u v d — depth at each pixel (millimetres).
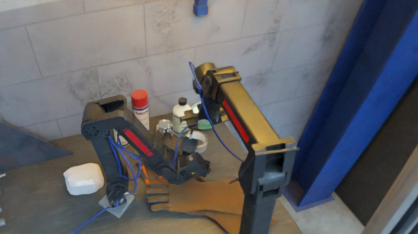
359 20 1185
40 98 1097
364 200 1730
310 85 1438
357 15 1178
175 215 952
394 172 1495
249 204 607
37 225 964
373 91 1214
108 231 931
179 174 856
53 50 978
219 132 1202
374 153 1593
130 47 1045
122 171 869
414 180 565
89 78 1092
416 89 1290
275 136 534
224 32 1098
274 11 1085
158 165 813
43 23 906
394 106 1348
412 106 1326
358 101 1409
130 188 1041
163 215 956
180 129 1165
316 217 1852
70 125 1227
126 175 910
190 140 904
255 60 1233
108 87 1142
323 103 1529
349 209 1865
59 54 994
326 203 1915
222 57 1179
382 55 1229
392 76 1175
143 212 970
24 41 930
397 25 1132
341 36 1258
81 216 976
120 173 829
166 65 1139
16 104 1087
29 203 1028
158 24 1009
